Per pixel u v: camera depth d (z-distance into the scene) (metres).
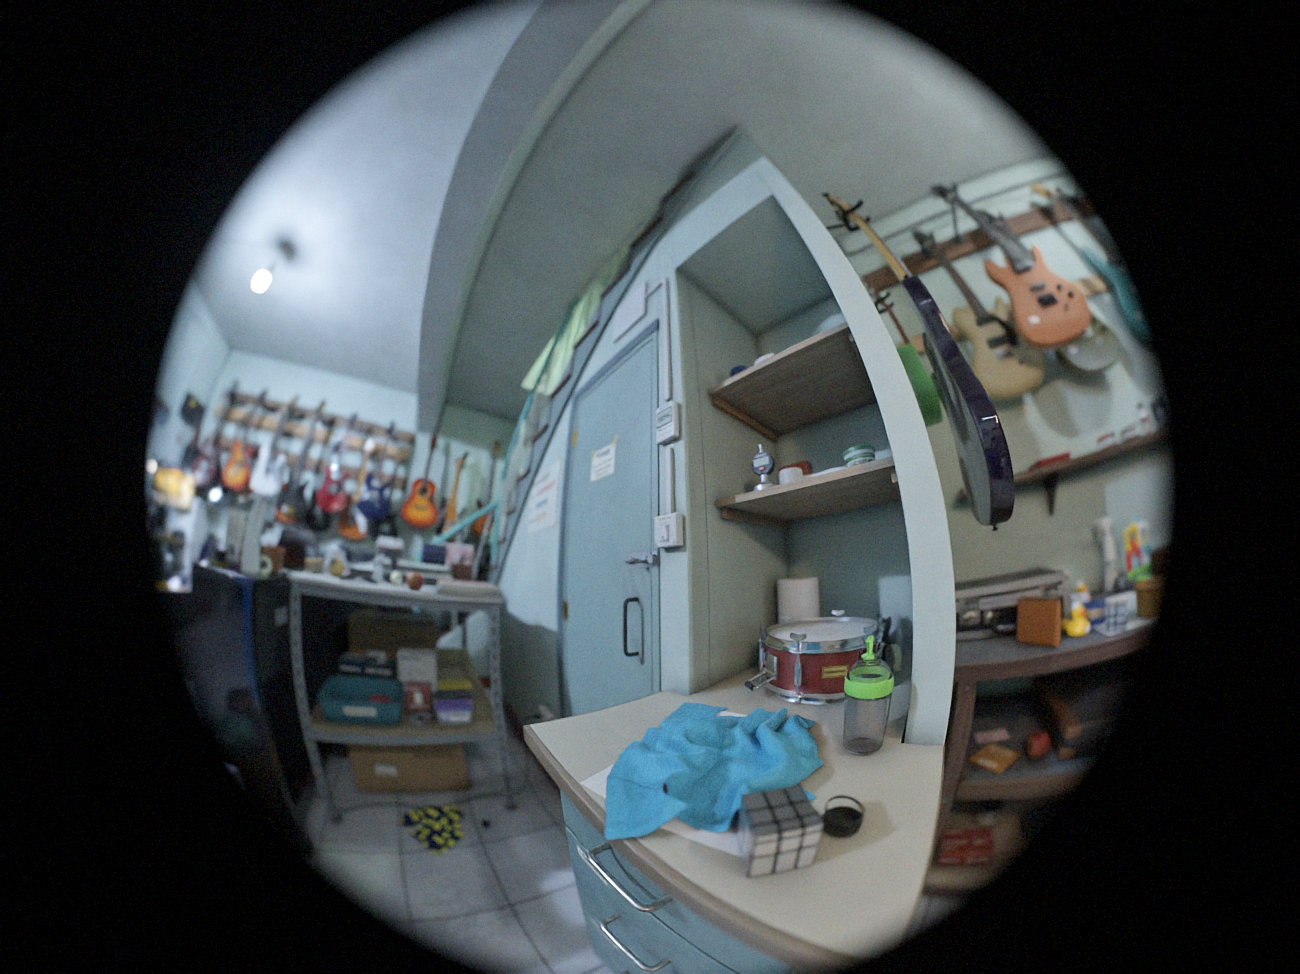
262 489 1.182
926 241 0.763
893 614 0.647
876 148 0.651
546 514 1.307
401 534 2.331
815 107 0.556
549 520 1.265
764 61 0.398
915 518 0.315
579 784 0.243
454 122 0.537
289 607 0.481
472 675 1.263
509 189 0.956
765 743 0.280
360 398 2.168
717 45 0.357
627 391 0.938
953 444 0.819
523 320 1.948
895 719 0.295
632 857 0.145
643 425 0.831
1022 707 0.354
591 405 1.135
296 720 0.430
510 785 0.748
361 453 2.131
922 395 0.641
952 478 0.813
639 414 0.858
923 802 0.123
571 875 0.433
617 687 0.716
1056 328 0.326
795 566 0.918
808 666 0.458
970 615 0.489
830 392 0.762
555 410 1.423
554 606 1.098
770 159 0.872
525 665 1.303
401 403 2.504
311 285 0.988
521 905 0.270
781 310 1.041
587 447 1.087
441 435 2.797
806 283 0.892
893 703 0.344
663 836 0.166
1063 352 0.377
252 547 0.332
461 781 0.742
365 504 1.924
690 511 0.659
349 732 0.454
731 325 1.061
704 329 0.900
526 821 0.654
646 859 0.136
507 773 0.763
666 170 0.984
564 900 0.325
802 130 0.687
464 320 1.833
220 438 0.902
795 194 0.521
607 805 0.208
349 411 2.073
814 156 0.803
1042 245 0.367
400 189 0.748
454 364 2.308
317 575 0.600
